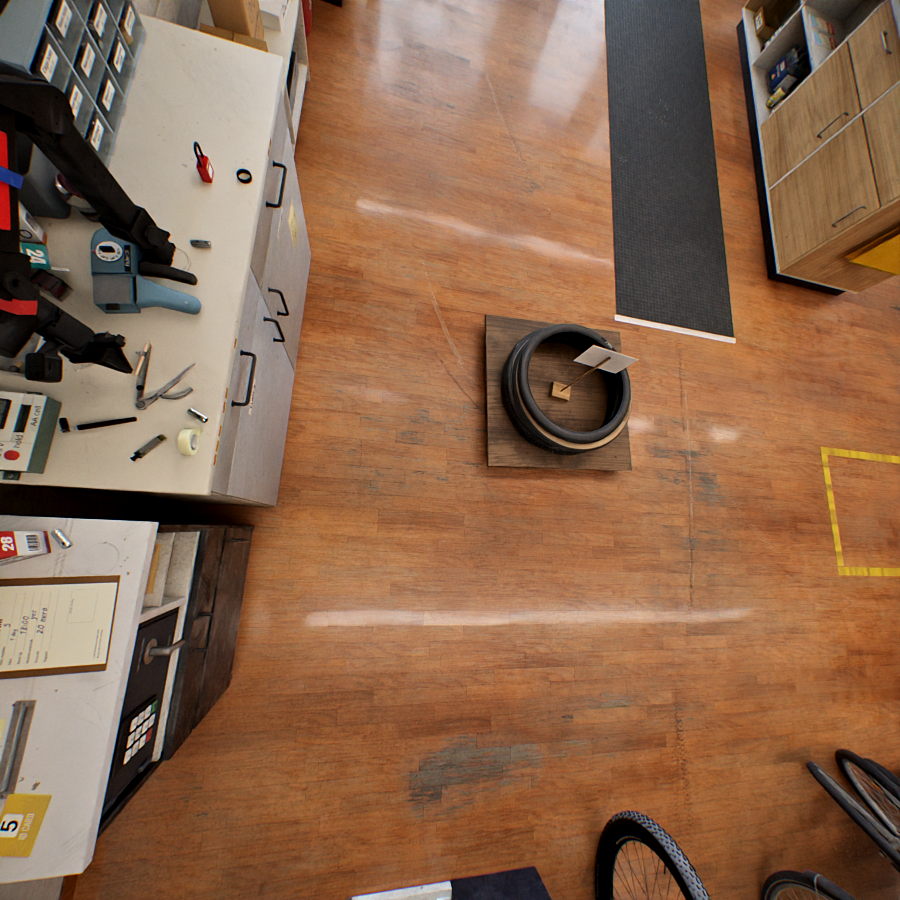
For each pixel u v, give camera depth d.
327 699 1.602
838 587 2.371
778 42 2.818
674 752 1.924
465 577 1.831
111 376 0.832
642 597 2.037
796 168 2.560
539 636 1.866
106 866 1.348
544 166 2.413
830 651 2.269
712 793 1.934
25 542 0.700
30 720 0.700
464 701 1.730
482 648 1.791
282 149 1.212
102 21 0.844
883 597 2.445
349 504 1.764
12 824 0.668
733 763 1.991
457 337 2.051
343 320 1.915
